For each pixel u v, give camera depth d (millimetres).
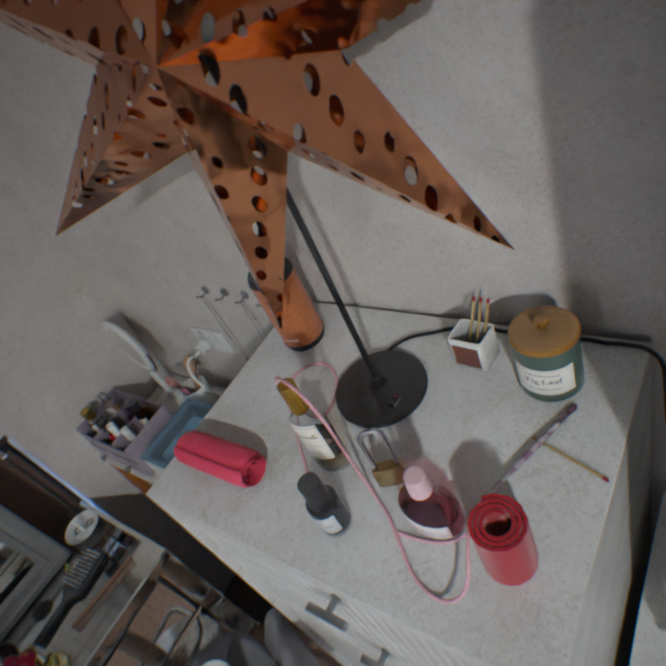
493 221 700
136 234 1208
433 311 892
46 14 448
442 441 706
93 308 1563
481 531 525
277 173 547
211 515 757
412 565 609
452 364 791
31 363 1445
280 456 786
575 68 521
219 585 2116
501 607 547
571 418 664
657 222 593
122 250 1302
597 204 613
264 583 1033
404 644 744
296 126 747
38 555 1393
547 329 646
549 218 657
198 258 1150
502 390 728
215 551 949
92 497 1636
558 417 671
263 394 891
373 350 870
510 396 717
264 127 469
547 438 650
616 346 713
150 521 1817
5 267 1365
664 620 781
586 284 701
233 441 841
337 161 479
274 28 410
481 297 740
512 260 732
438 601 573
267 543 694
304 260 966
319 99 462
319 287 1004
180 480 824
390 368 806
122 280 1435
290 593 954
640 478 783
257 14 398
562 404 682
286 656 1032
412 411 750
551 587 544
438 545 614
